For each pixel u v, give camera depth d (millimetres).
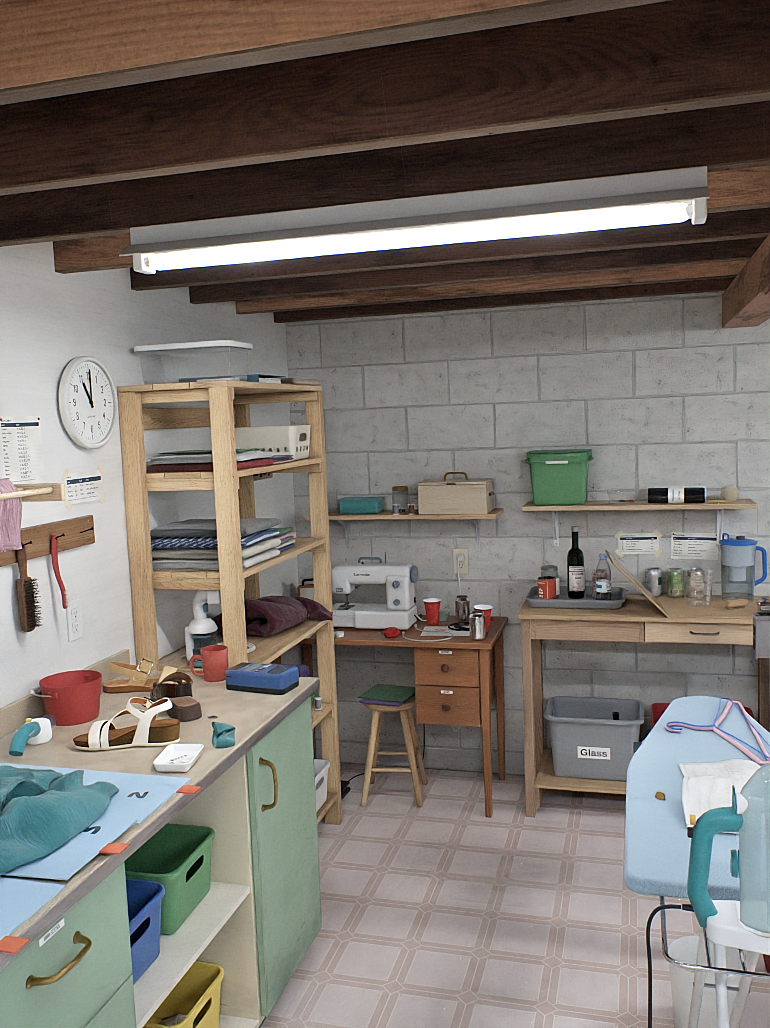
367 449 4217
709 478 3826
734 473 3797
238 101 1526
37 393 2490
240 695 2583
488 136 1815
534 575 4073
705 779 1768
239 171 1963
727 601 3572
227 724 2228
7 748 2228
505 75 1405
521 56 1396
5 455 2359
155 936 2023
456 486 3900
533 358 3969
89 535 2689
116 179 1635
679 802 1775
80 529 2645
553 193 1780
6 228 2134
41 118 1628
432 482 3929
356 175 1895
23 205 2115
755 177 2059
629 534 3935
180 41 1116
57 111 1618
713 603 3703
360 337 4167
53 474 2555
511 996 2612
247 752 2323
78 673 2505
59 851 1648
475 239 1860
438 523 4164
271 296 3261
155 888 2062
